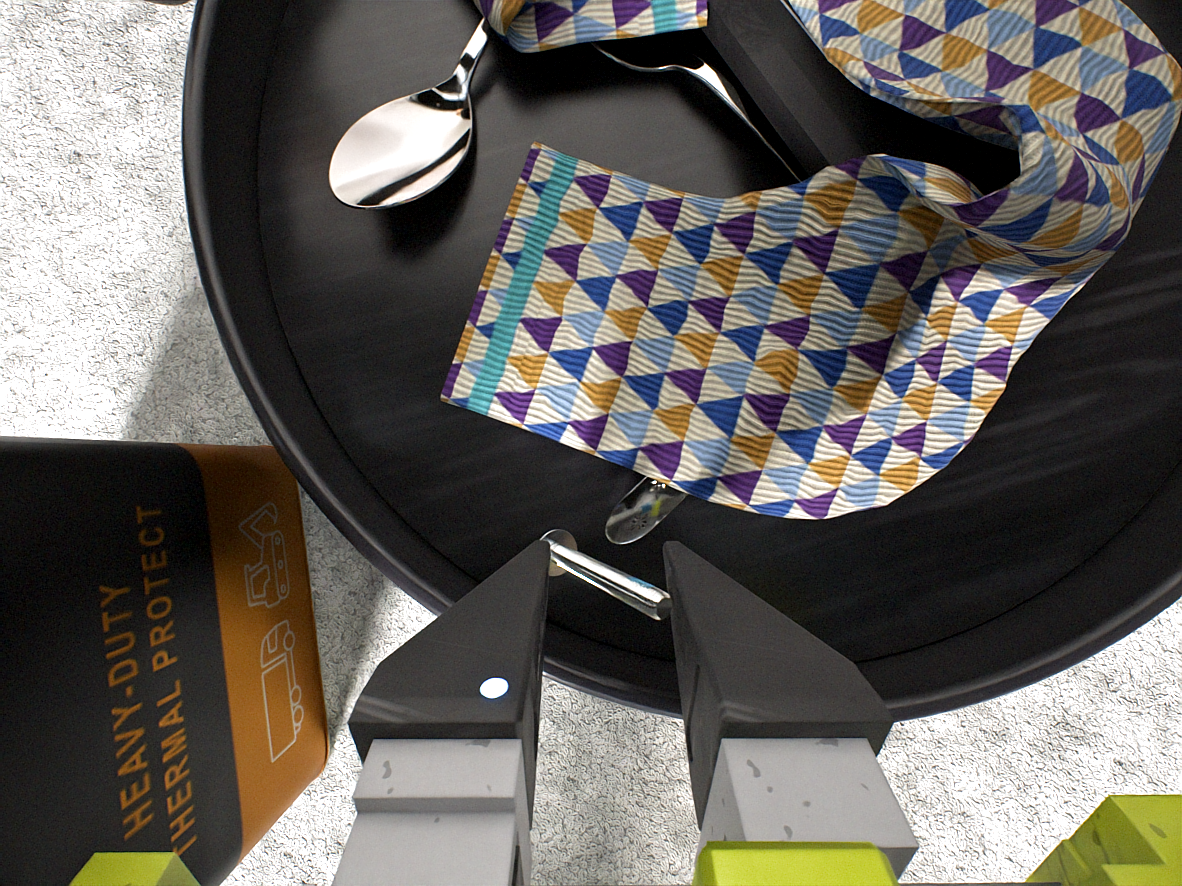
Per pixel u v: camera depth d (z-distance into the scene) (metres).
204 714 0.113
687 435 0.141
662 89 0.157
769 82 0.134
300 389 0.150
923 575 0.149
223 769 0.116
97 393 0.164
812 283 0.136
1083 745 0.156
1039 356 0.152
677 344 0.148
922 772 0.156
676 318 0.150
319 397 0.153
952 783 0.156
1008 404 0.151
